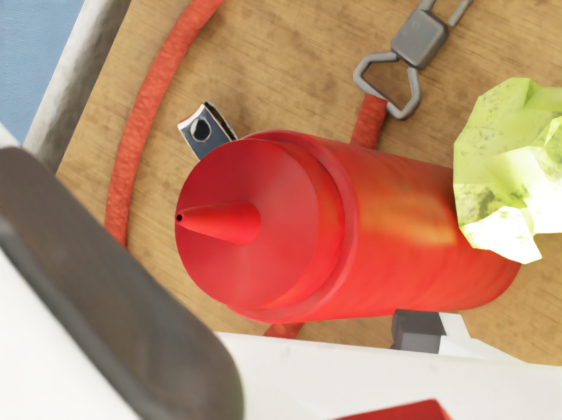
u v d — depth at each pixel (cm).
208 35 54.9
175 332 10.7
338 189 33.7
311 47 52.5
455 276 41.4
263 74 53.5
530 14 48.2
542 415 20.1
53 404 8.7
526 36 48.2
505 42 48.6
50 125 59.9
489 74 48.8
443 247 39.4
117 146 56.9
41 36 33.9
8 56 31.6
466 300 44.9
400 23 50.7
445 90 49.6
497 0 48.8
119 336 9.8
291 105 52.8
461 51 49.4
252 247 33.1
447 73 49.6
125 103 56.8
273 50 53.4
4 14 30.8
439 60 49.8
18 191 9.8
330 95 52.0
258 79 53.6
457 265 41.1
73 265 9.9
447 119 49.5
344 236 33.6
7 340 8.7
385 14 51.0
